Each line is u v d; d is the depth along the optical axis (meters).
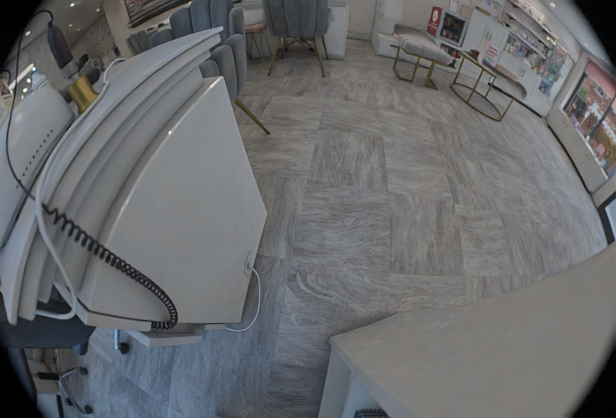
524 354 0.061
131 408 0.369
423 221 0.892
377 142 1.164
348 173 1.036
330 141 1.161
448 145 1.189
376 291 0.739
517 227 0.850
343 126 1.238
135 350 0.550
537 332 0.069
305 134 1.194
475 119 1.440
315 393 0.538
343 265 0.797
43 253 0.064
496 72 1.084
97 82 0.233
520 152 1.258
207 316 0.405
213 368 0.571
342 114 1.309
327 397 0.464
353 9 2.126
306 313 0.702
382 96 1.476
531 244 0.780
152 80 0.171
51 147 0.092
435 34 1.794
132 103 0.154
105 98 0.134
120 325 0.159
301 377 0.573
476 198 0.961
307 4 1.025
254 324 0.677
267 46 1.855
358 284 0.756
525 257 0.743
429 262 0.788
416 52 1.381
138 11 1.771
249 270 0.689
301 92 1.475
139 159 0.219
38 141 0.070
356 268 0.790
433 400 0.084
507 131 1.426
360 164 1.069
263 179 1.019
